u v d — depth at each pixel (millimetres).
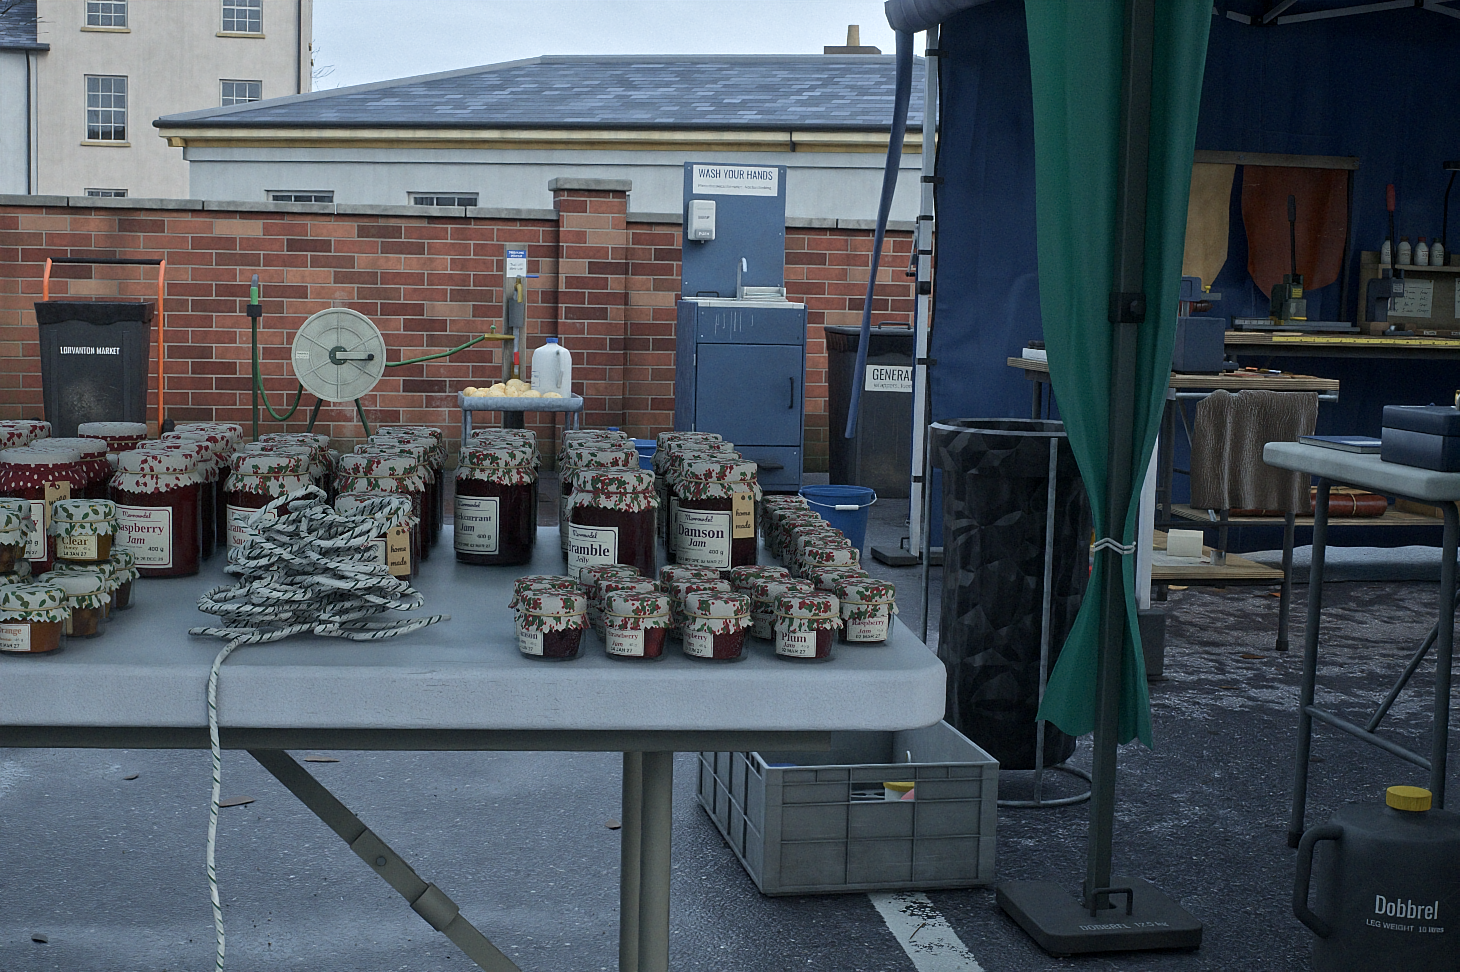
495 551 1778
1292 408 5119
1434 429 2979
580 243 9490
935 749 3508
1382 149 7123
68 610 1352
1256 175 6919
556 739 1407
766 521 1925
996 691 3735
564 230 9467
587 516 1604
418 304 9423
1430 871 2677
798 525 1795
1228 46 6941
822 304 9823
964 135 6788
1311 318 7145
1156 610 4888
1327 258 7023
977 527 3729
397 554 1590
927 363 6833
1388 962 2704
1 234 9003
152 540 1655
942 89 6755
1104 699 2986
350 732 1392
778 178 8968
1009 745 3753
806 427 9878
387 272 9377
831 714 1359
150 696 1313
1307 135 7047
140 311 8142
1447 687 3025
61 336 8094
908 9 6515
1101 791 3002
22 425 1916
